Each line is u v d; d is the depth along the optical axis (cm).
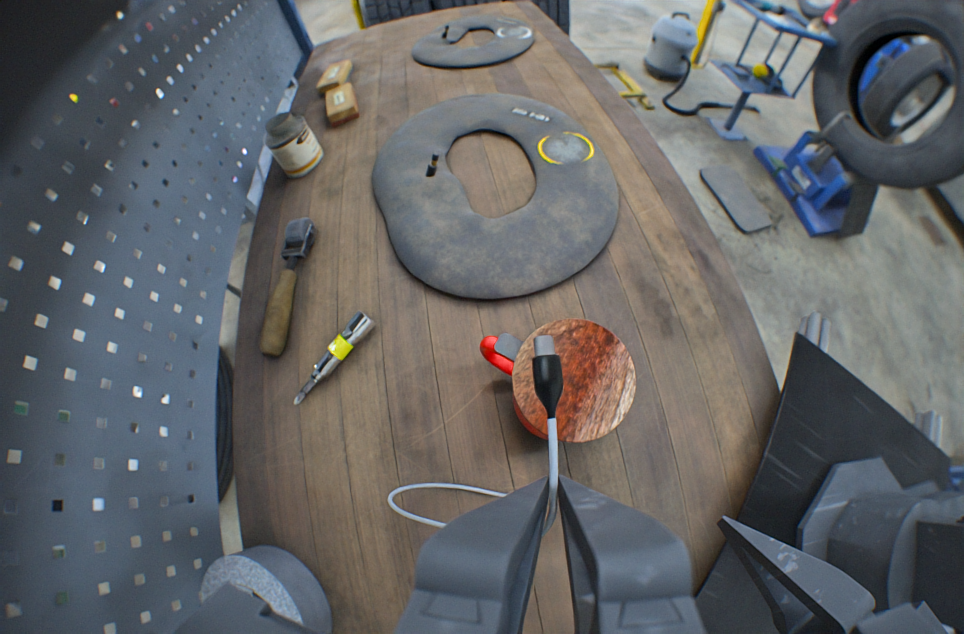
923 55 85.8
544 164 41.4
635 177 41.3
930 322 102.1
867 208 110.5
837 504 19.9
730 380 30.5
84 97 15.8
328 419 32.7
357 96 55.0
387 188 41.8
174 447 25.9
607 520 7.1
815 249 127.0
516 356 23.3
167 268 29.3
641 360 32.4
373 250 40.0
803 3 268.8
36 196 12.8
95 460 86.4
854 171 101.8
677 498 26.9
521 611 7.2
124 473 18.8
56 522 11.0
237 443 32.2
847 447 22.4
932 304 105.6
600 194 38.7
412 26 68.0
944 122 49.6
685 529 25.6
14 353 11.0
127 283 161.2
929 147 59.1
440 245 37.5
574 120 44.9
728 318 33.0
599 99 48.6
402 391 33.3
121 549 15.6
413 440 31.4
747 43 115.6
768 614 18.0
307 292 38.7
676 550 5.0
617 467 28.8
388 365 34.4
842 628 5.1
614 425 20.9
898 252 121.2
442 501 29.0
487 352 29.6
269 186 47.5
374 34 68.6
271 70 54.3
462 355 34.2
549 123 44.4
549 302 35.5
